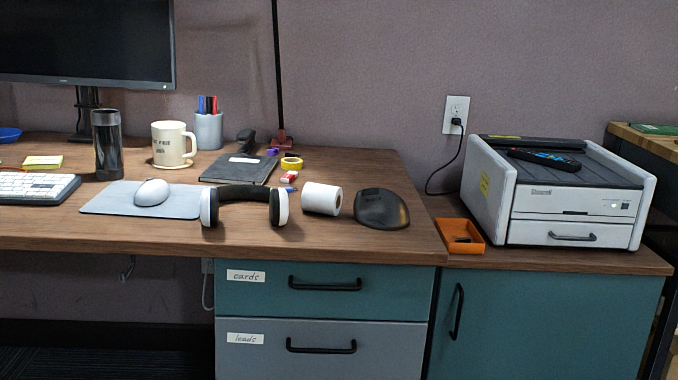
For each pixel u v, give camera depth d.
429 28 1.564
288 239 1.019
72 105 1.594
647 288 1.320
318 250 0.994
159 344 1.864
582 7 1.563
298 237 1.030
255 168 1.364
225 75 1.584
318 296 1.061
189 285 1.807
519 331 1.346
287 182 1.310
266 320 1.074
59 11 1.314
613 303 1.330
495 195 1.320
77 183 1.185
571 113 1.666
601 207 1.298
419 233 1.084
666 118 1.684
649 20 1.583
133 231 1.008
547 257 1.301
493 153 1.380
